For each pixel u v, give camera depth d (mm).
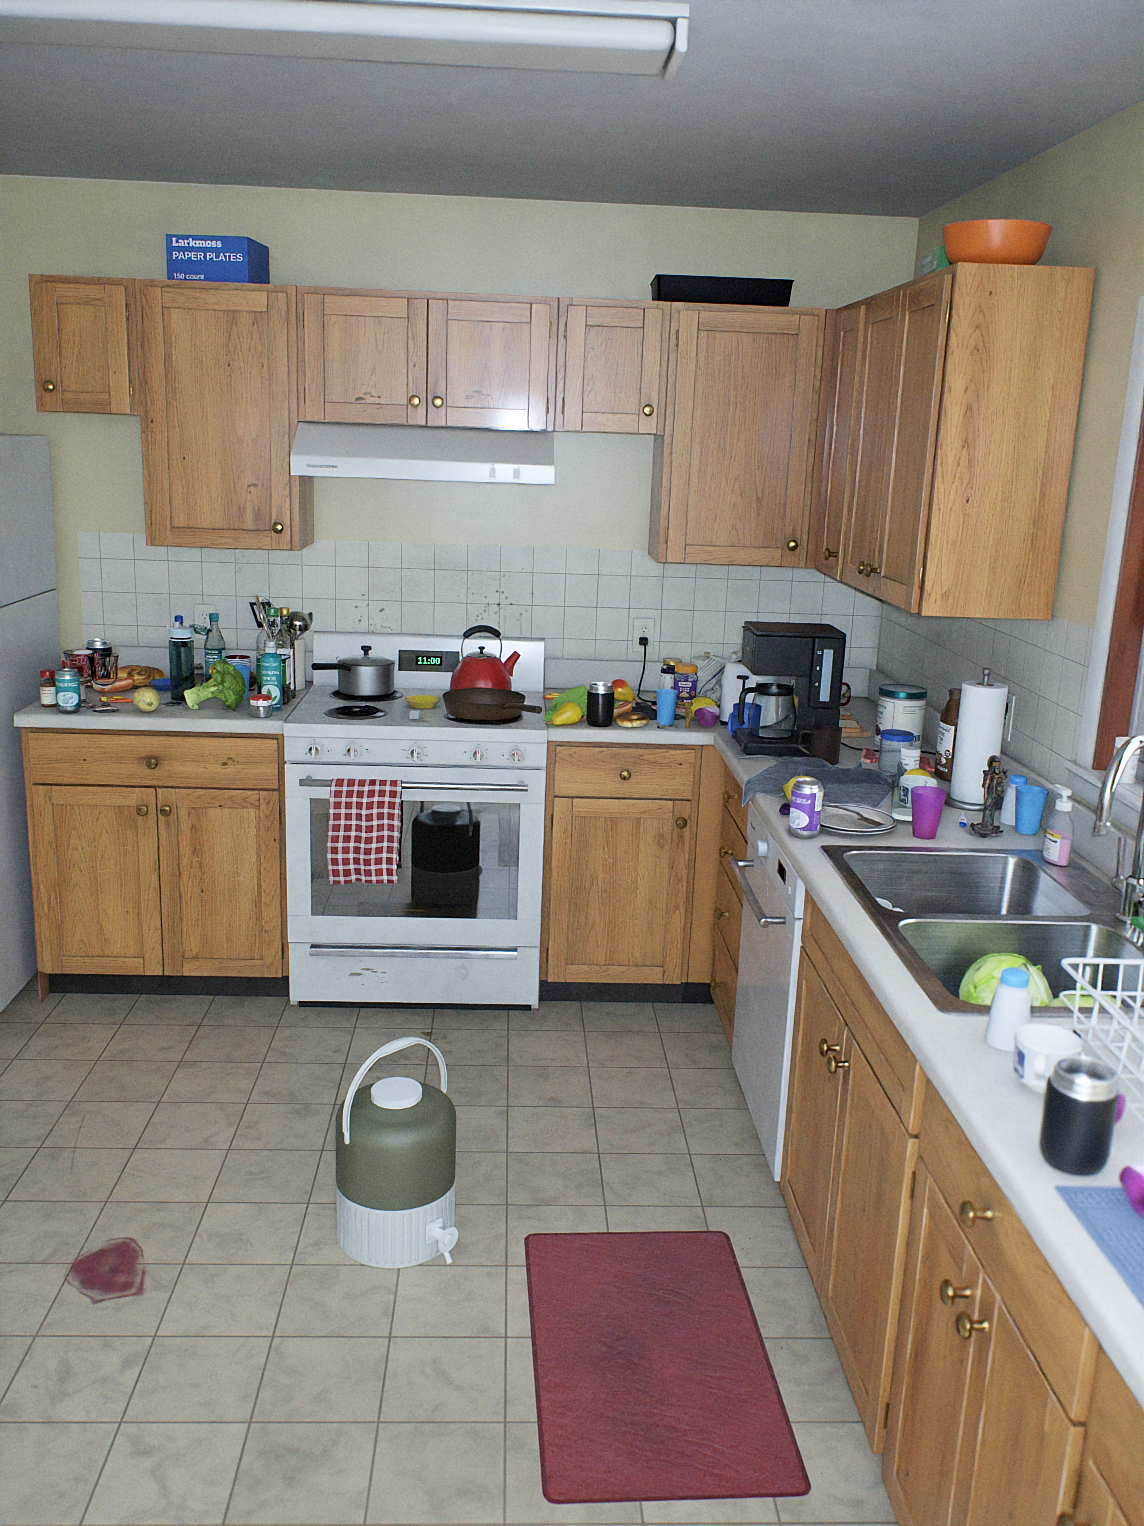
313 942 3895
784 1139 2903
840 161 3308
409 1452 2285
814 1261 2607
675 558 3983
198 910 3909
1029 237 2861
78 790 3796
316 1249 2838
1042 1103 1708
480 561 4281
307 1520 2135
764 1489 2229
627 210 4034
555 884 3930
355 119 3056
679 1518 2167
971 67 2453
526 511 4247
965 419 2870
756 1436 2347
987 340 2830
